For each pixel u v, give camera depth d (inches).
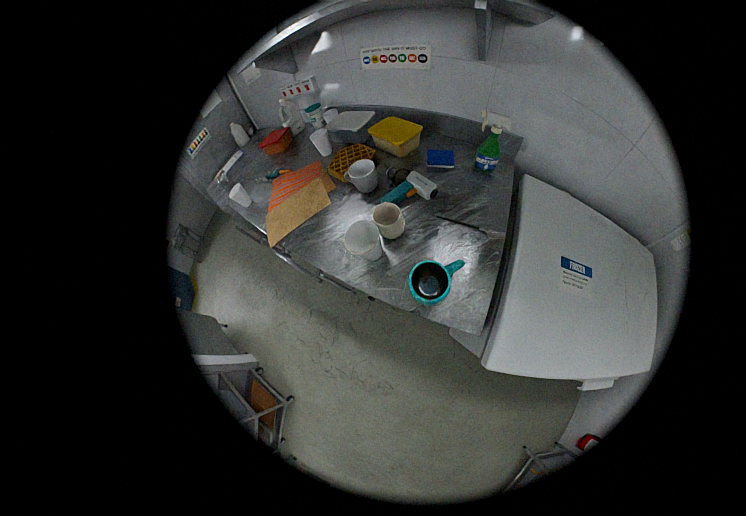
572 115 14.79
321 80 20.74
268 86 20.61
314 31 10.32
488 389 37.92
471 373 40.26
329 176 22.64
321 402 33.52
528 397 35.59
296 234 18.83
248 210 20.49
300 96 23.18
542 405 33.56
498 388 37.87
